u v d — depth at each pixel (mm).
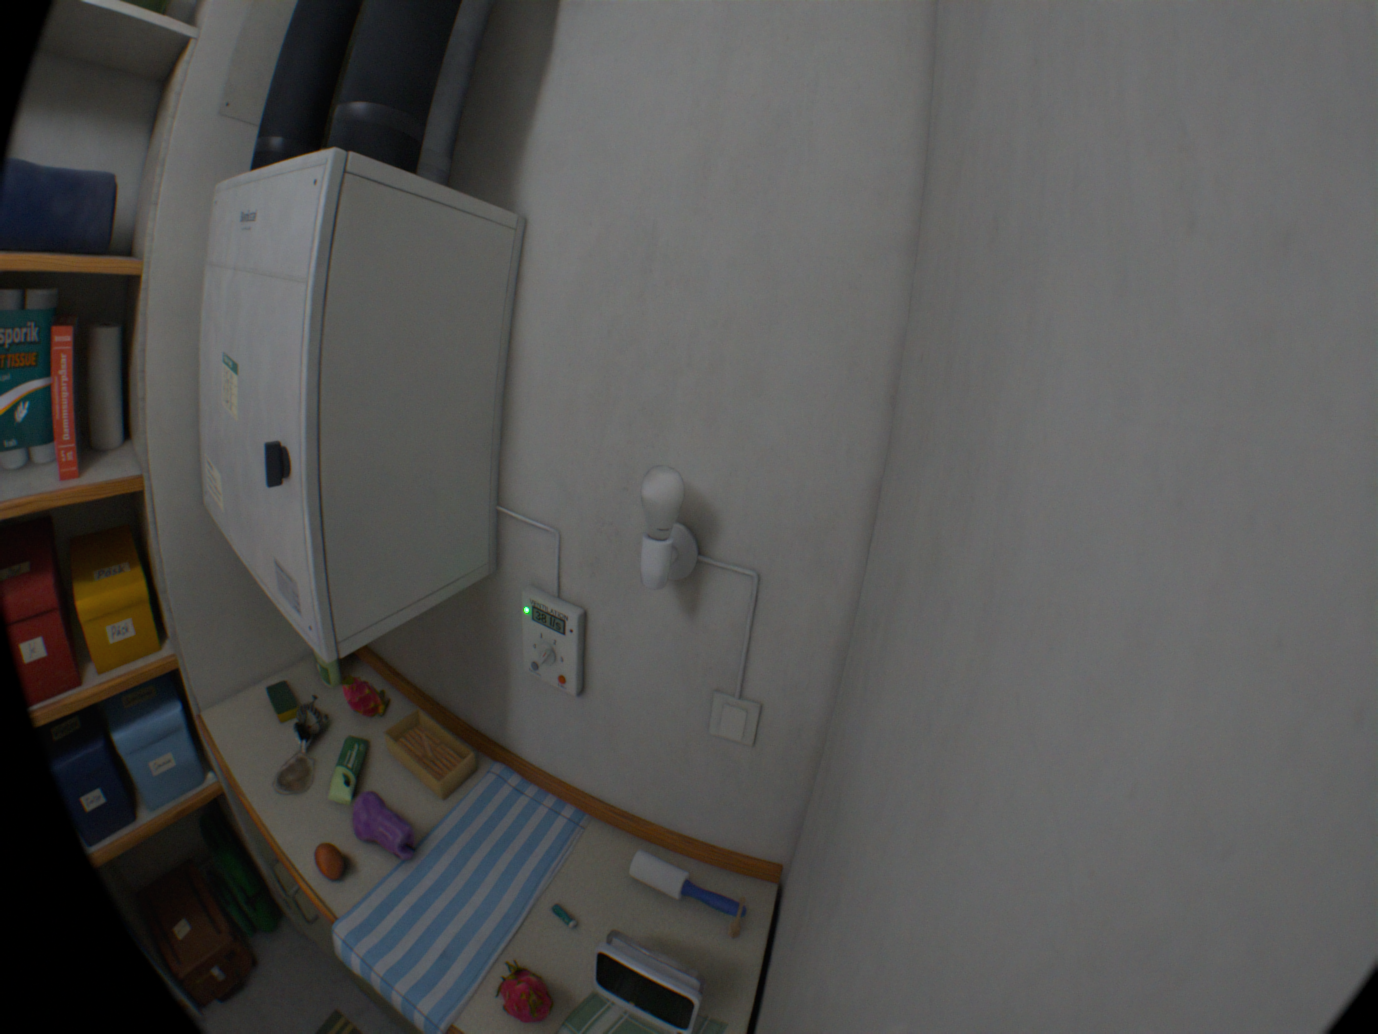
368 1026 369
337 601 431
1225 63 53
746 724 705
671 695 736
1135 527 82
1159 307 83
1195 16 60
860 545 671
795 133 664
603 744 769
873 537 639
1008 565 154
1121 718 69
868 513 667
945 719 178
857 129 647
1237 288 56
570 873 629
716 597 713
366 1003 435
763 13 663
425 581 603
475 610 809
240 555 458
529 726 802
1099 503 100
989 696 140
